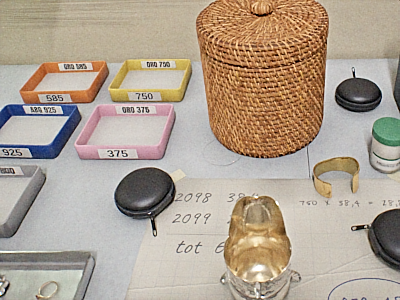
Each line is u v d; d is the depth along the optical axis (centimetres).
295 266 48.7
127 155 64.1
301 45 54.5
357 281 46.8
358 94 70.5
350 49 87.1
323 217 54.3
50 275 48.7
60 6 84.9
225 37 55.7
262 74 55.1
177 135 69.1
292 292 46.1
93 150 63.9
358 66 84.1
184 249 51.3
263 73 55.1
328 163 60.0
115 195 56.1
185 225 54.2
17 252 49.3
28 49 90.8
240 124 60.5
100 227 54.5
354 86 72.3
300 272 48.1
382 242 47.5
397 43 85.9
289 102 58.2
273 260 46.3
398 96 71.6
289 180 59.8
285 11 61.1
